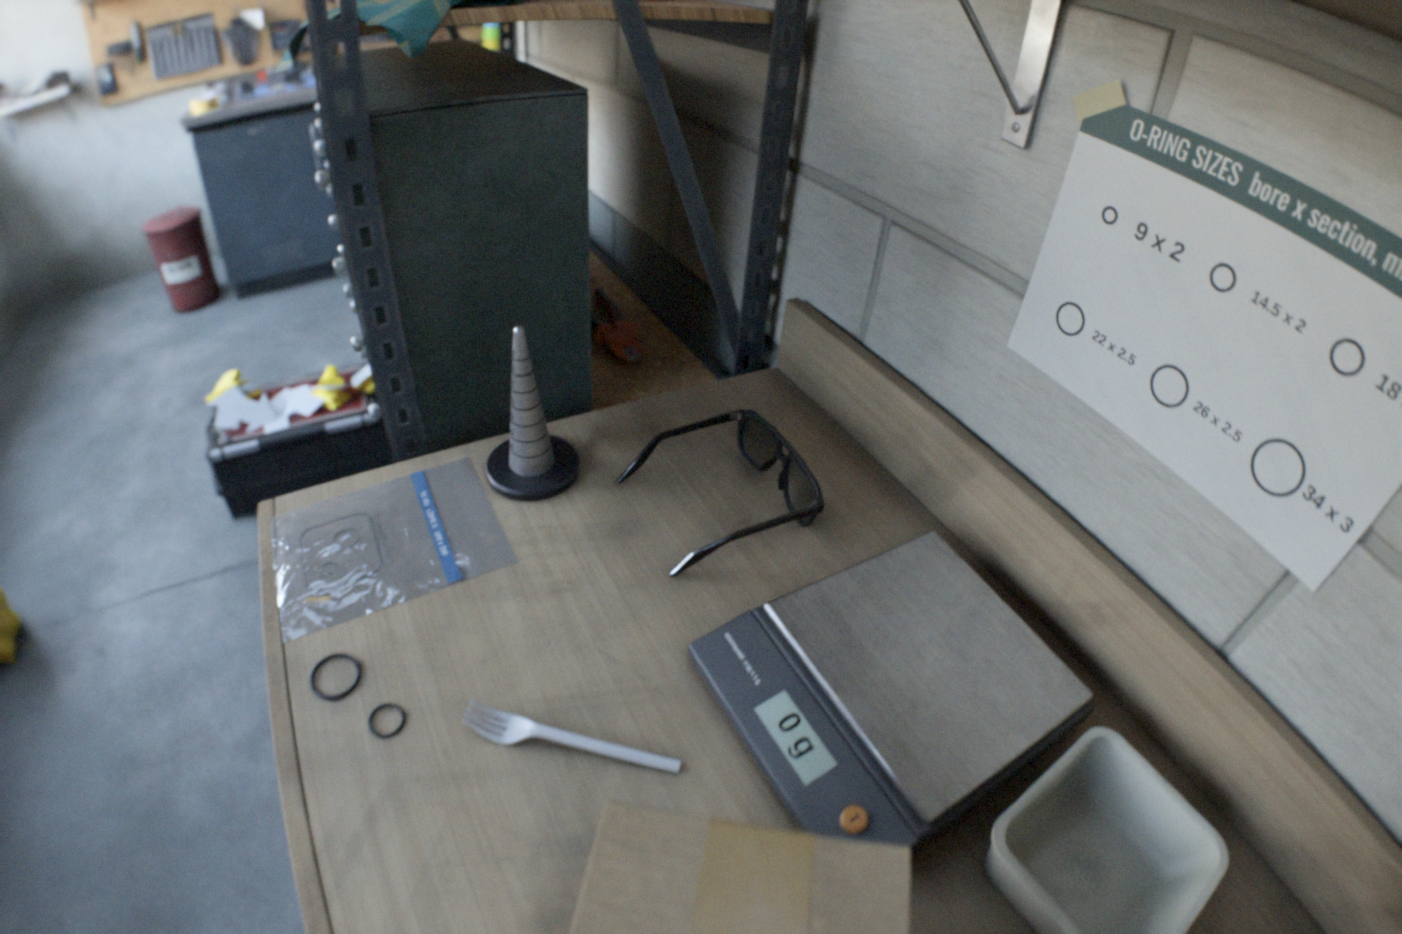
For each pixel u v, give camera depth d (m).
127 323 2.535
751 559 0.558
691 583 0.534
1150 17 0.325
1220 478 0.376
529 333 0.701
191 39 2.391
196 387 2.175
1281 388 0.324
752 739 0.413
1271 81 0.273
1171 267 0.371
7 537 1.512
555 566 0.536
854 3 0.539
